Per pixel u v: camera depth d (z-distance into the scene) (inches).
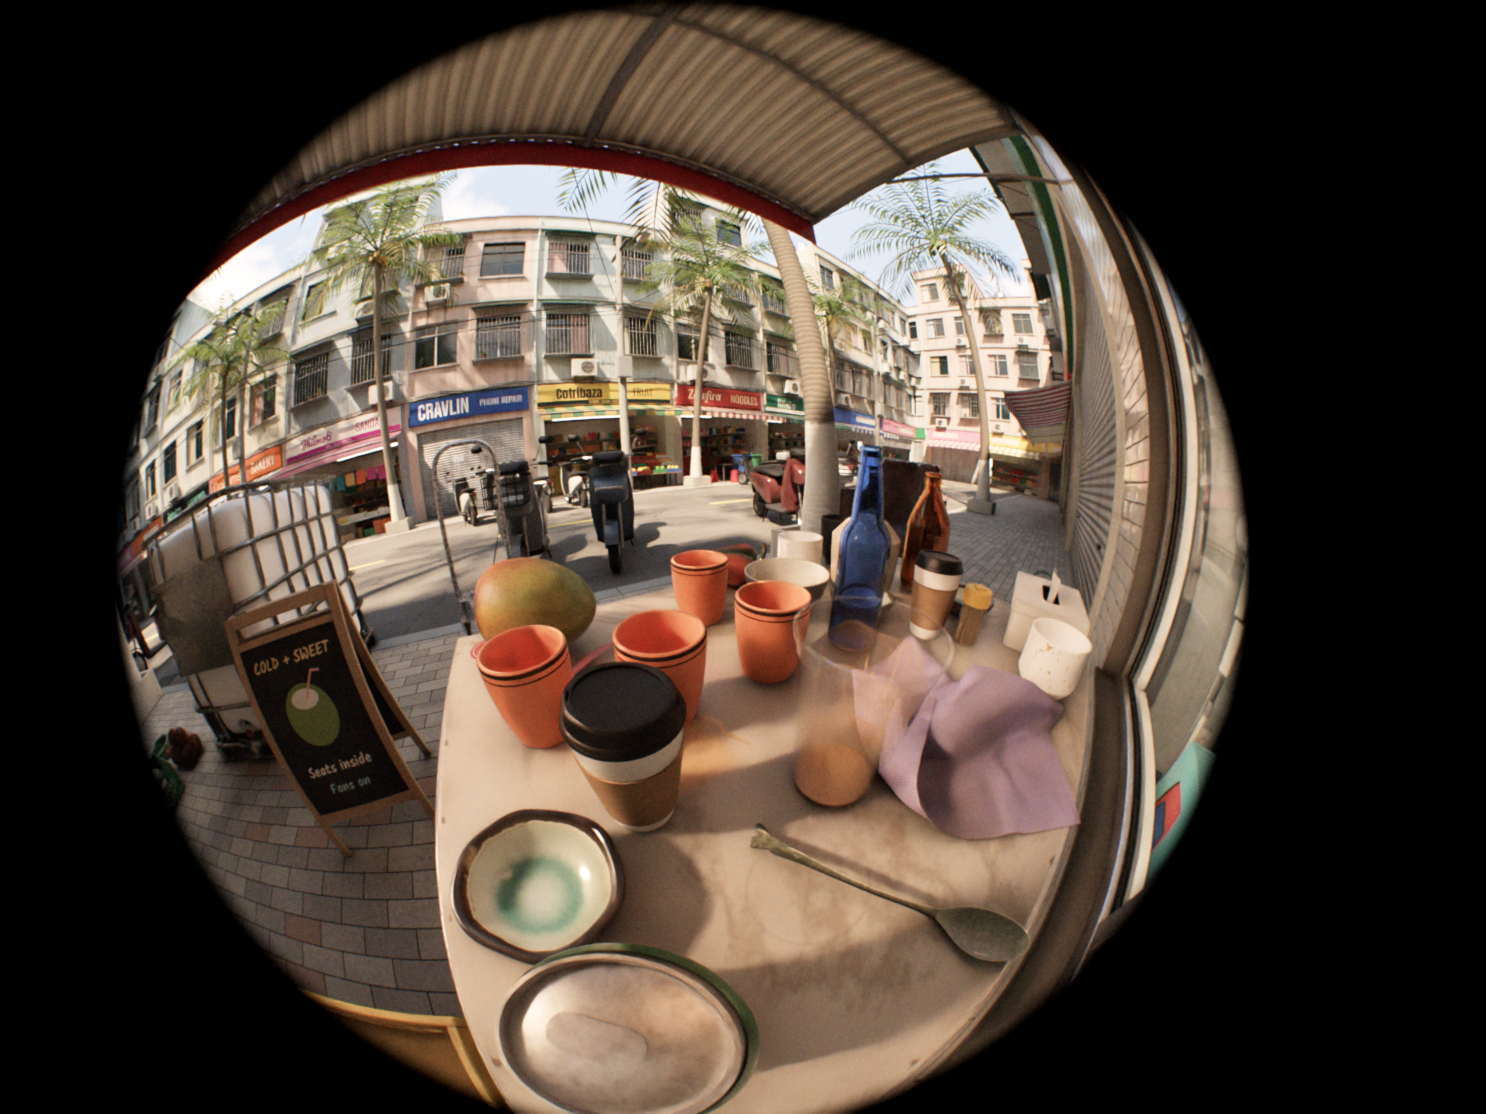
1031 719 6.38
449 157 15.07
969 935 2.22
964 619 12.85
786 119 18.53
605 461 105.35
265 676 15.03
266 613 15.86
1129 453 14.51
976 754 6.89
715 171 33.80
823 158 27.07
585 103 14.25
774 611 10.99
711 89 13.26
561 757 9.19
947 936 2.53
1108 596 21.00
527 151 20.90
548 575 13.50
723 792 7.96
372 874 16.37
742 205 40.80
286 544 32.58
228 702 16.78
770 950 3.65
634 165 29.68
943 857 4.53
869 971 2.56
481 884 4.33
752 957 3.56
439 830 5.87
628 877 5.59
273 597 27.36
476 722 10.31
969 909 2.78
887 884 4.46
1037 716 6.19
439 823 6.08
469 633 70.92
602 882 4.94
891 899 3.81
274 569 28.40
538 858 5.53
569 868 5.41
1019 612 11.04
